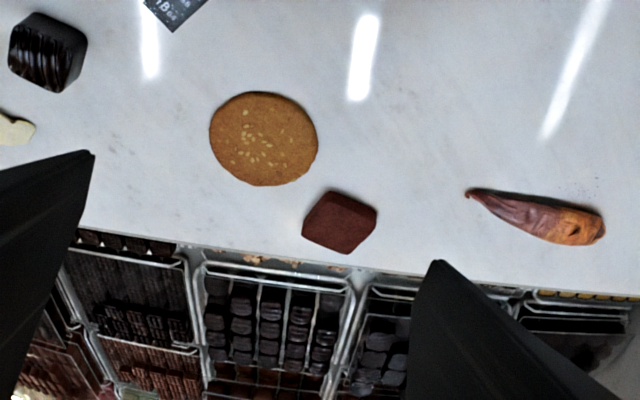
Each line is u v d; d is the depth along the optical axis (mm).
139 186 232
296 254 256
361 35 169
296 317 475
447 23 162
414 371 83
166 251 438
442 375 74
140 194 236
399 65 176
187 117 202
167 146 213
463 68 174
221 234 251
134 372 636
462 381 69
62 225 69
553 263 244
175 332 543
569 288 258
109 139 213
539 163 200
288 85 187
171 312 530
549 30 157
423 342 83
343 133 200
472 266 251
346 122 197
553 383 51
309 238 233
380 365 492
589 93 172
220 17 169
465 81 177
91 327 630
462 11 158
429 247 243
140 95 195
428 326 84
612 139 185
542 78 172
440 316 81
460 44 167
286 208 234
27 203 53
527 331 65
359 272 483
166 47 179
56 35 164
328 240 233
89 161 74
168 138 210
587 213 210
